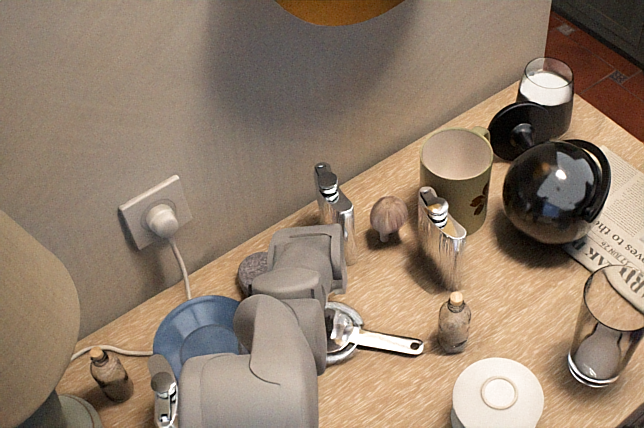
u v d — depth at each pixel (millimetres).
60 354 687
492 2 1125
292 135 1052
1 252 628
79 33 757
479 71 1218
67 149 840
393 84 1111
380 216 1030
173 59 851
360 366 969
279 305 497
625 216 1067
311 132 1071
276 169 1077
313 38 959
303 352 446
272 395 417
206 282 1070
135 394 969
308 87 1011
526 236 1010
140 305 1056
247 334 491
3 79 735
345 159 1156
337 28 973
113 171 901
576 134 1185
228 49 890
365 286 1043
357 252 1080
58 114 803
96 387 979
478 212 1051
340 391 949
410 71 1115
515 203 985
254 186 1072
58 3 720
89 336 1030
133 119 871
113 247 981
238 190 1057
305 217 1127
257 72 940
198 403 418
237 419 415
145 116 879
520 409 820
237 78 927
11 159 801
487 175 1005
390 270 1056
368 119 1128
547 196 952
